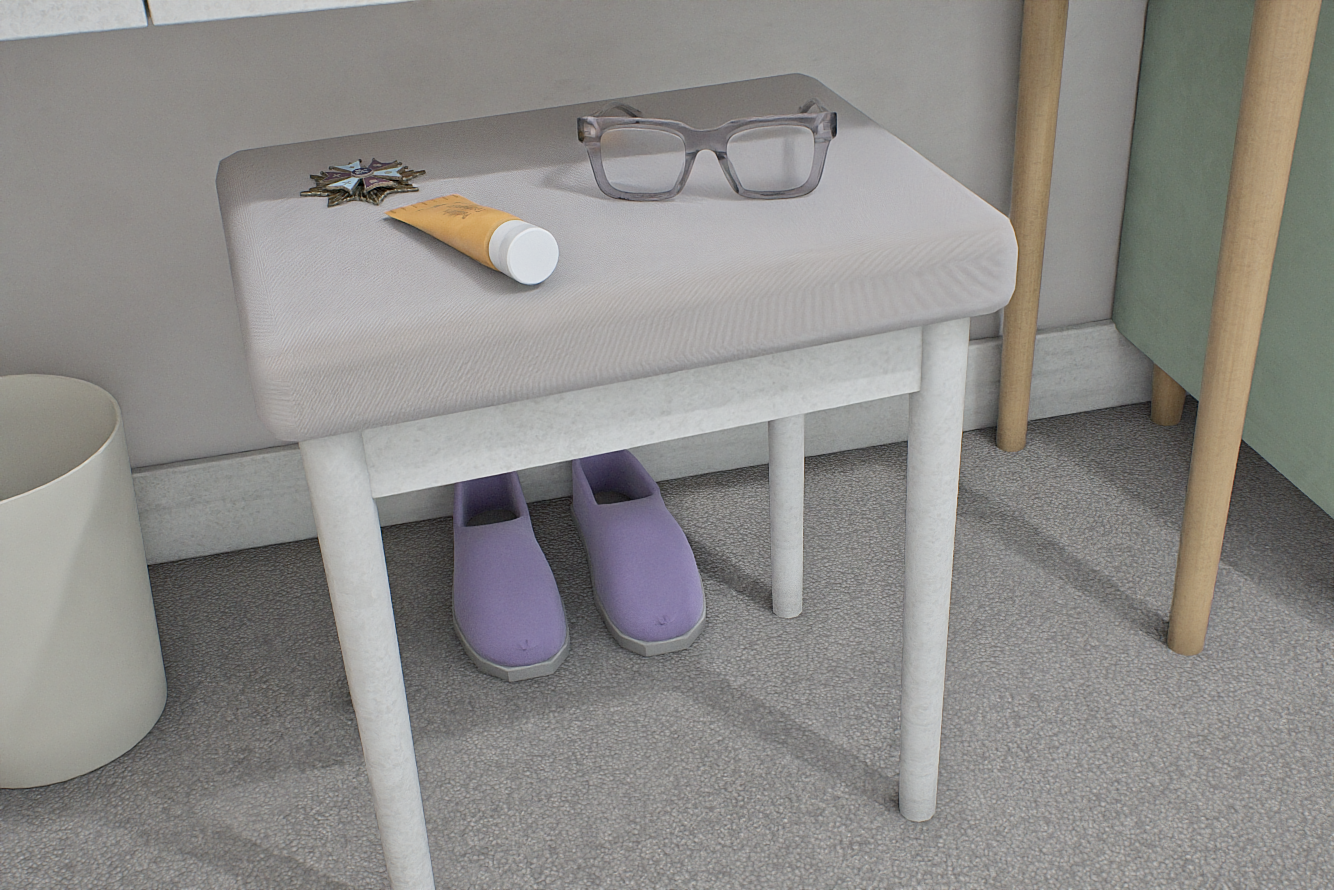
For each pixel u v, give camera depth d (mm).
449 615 1305
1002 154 1405
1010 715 1165
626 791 1112
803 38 1307
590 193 899
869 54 1328
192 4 765
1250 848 1040
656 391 848
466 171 940
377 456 815
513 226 776
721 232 840
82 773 1151
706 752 1144
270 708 1211
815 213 857
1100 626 1253
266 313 779
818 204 869
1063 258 1475
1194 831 1055
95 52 1181
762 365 861
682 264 805
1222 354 1083
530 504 1451
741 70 1308
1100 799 1085
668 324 798
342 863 1064
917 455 926
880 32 1321
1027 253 1387
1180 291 1382
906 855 1047
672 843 1066
